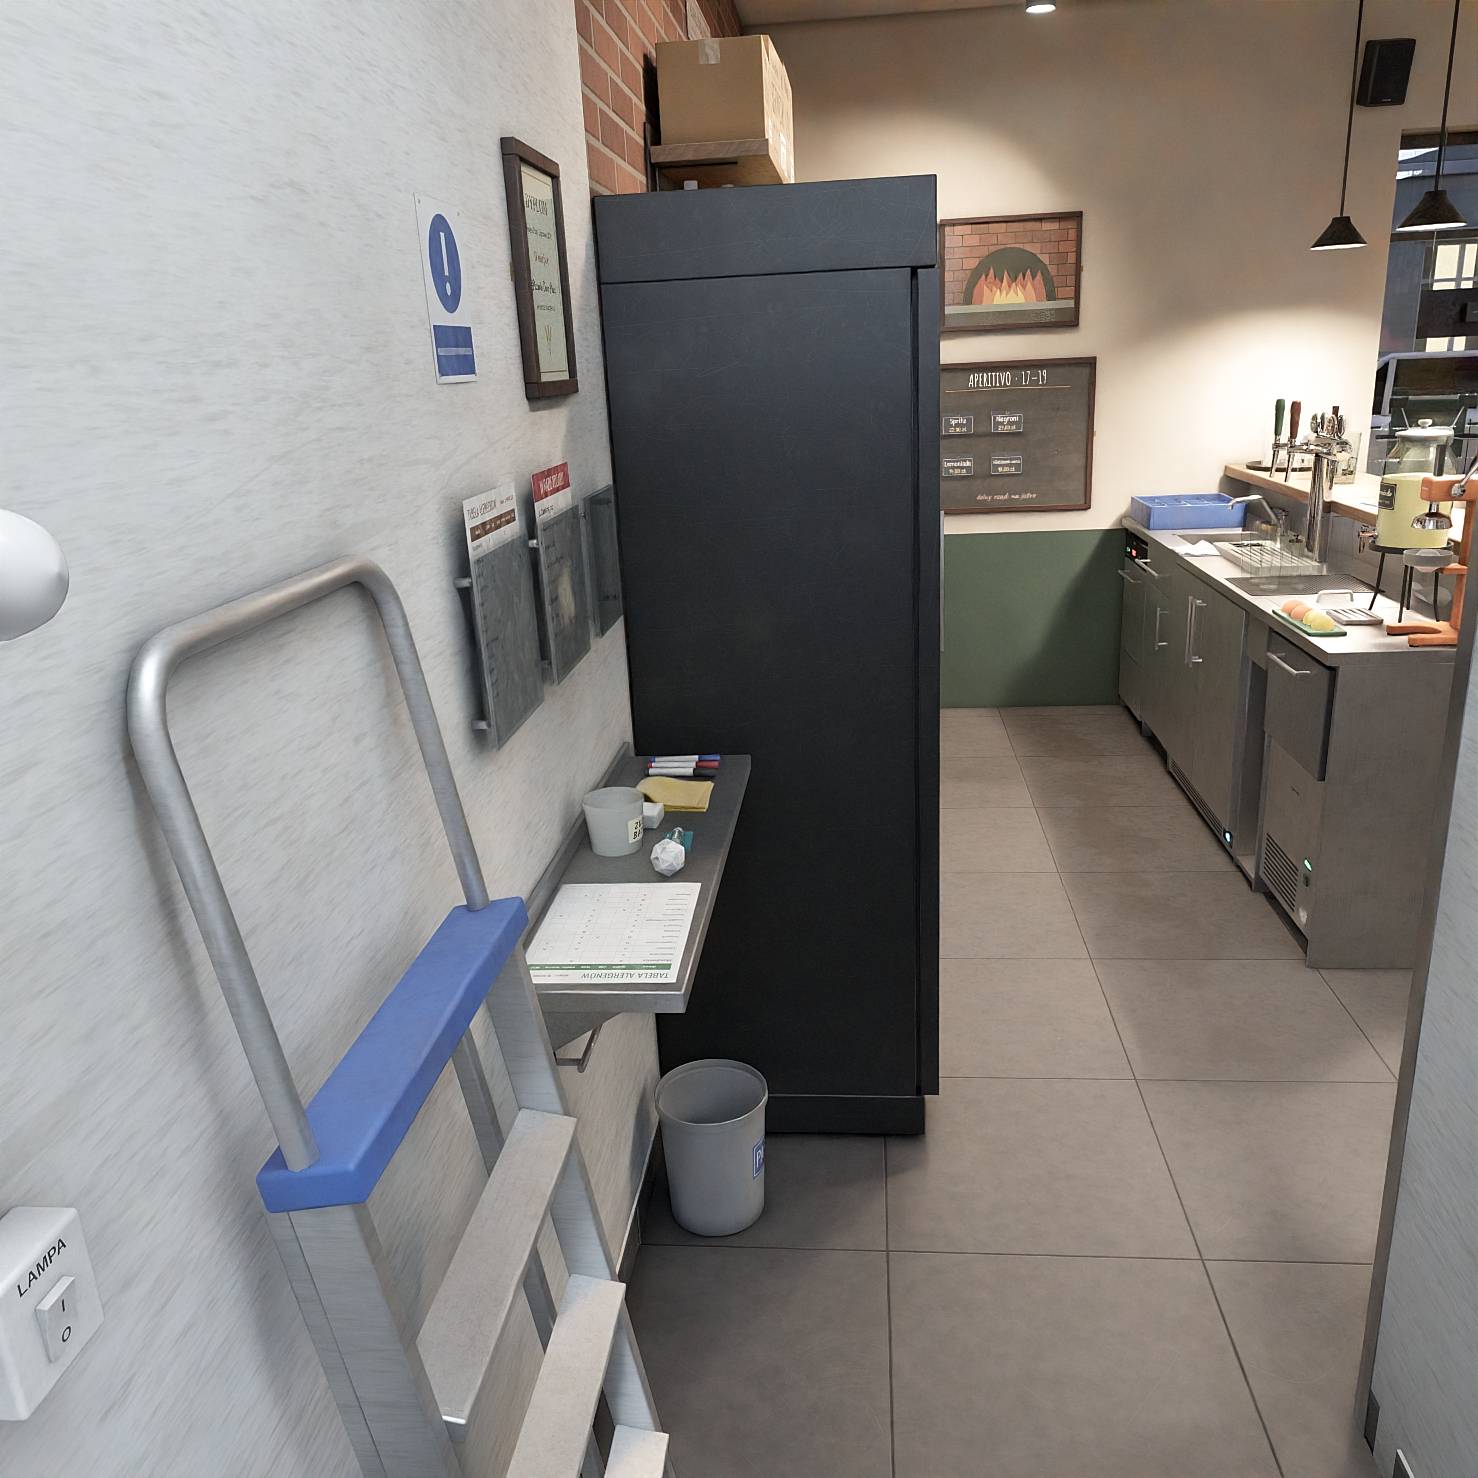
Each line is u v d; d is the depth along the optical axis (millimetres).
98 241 768
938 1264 2330
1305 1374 2045
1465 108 4911
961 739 5413
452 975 1118
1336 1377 2036
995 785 4831
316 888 1053
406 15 1297
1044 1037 3070
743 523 2315
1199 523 5089
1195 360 5298
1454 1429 1619
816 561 2325
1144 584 5178
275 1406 967
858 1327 2189
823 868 2521
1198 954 3441
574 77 2055
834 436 2250
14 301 691
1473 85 4883
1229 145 5031
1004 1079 2903
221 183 916
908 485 2265
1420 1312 1715
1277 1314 2172
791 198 2132
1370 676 3079
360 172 1171
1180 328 5264
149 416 819
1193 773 4388
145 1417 796
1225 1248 2334
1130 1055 2975
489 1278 1091
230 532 921
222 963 813
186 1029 851
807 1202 2517
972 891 3907
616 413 2274
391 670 1226
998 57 5011
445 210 1403
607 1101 2175
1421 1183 1705
